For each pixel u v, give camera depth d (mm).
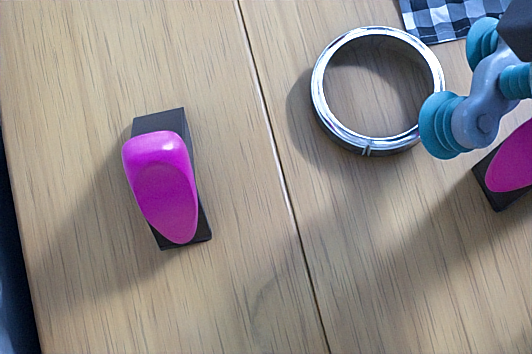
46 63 497
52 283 466
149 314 461
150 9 504
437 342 453
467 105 383
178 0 504
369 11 499
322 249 467
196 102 489
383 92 487
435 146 401
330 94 488
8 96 493
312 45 495
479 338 453
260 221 471
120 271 467
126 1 505
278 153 481
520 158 418
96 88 493
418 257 464
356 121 483
